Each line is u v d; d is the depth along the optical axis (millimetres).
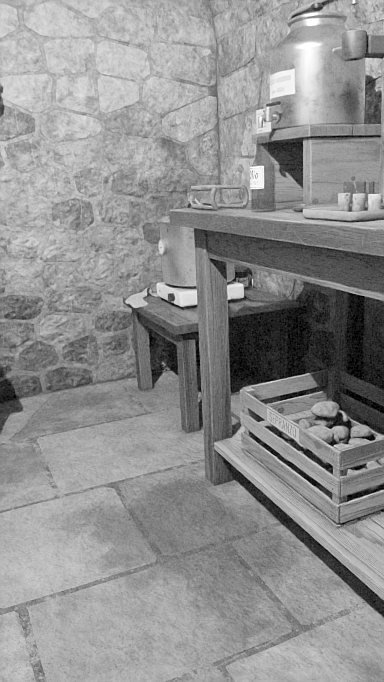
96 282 2673
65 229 2561
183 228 2225
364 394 1675
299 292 2334
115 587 1396
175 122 2642
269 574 1413
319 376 1773
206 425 1811
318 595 1333
